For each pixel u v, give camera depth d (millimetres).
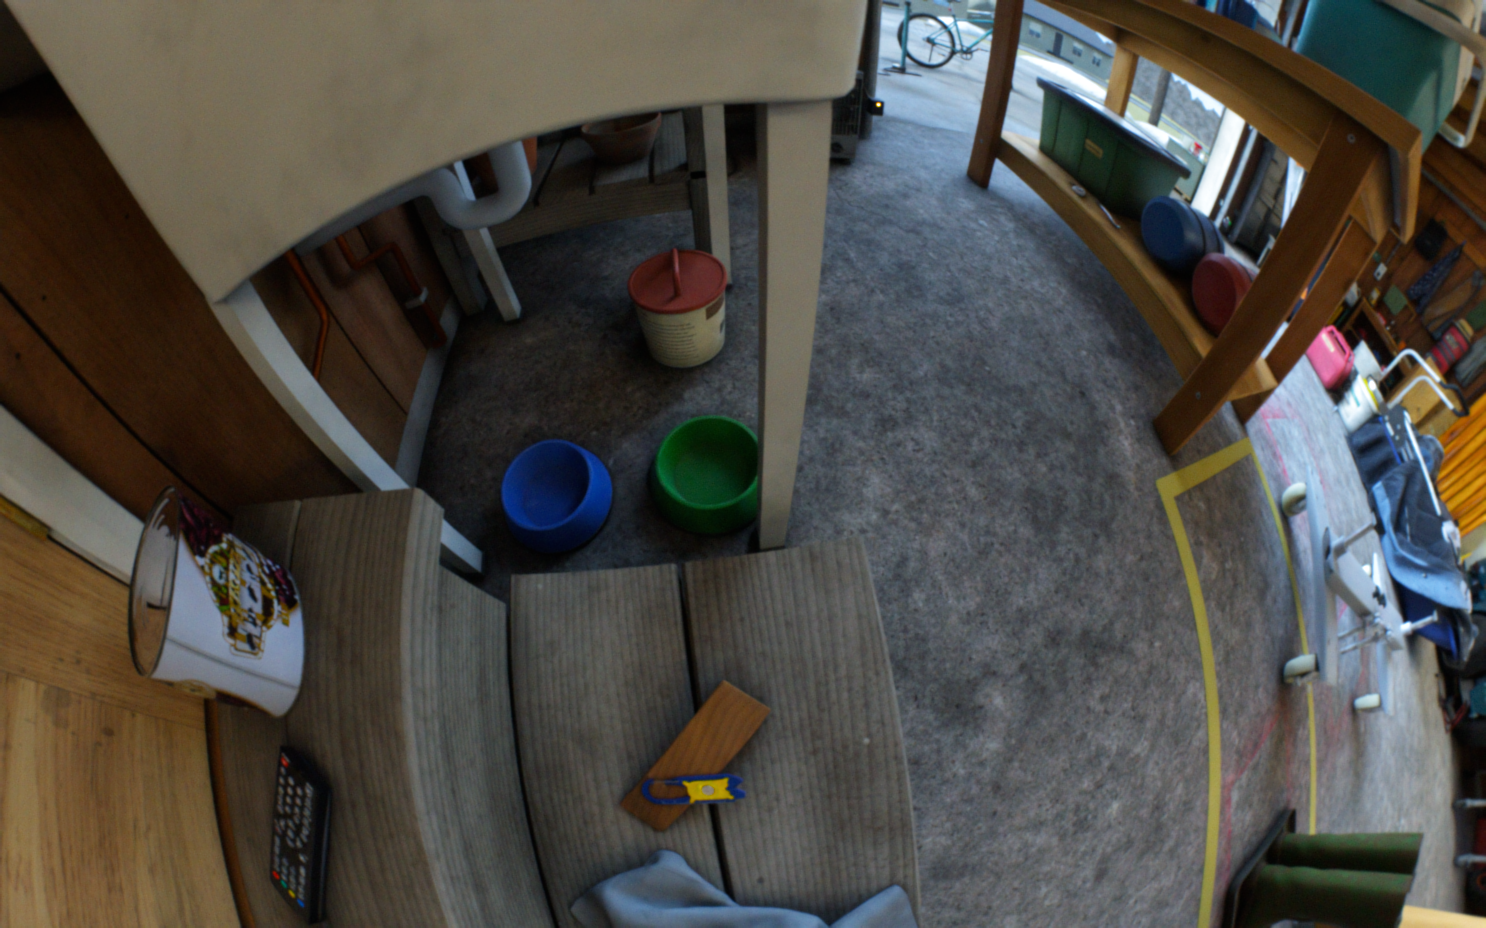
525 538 582
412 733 169
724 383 742
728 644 367
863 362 757
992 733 432
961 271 898
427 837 130
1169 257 605
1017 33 661
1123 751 357
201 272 116
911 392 722
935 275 886
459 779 210
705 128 573
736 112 1294
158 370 134
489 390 758
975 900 278
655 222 1009
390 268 587
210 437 215
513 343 817
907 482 638
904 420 694
